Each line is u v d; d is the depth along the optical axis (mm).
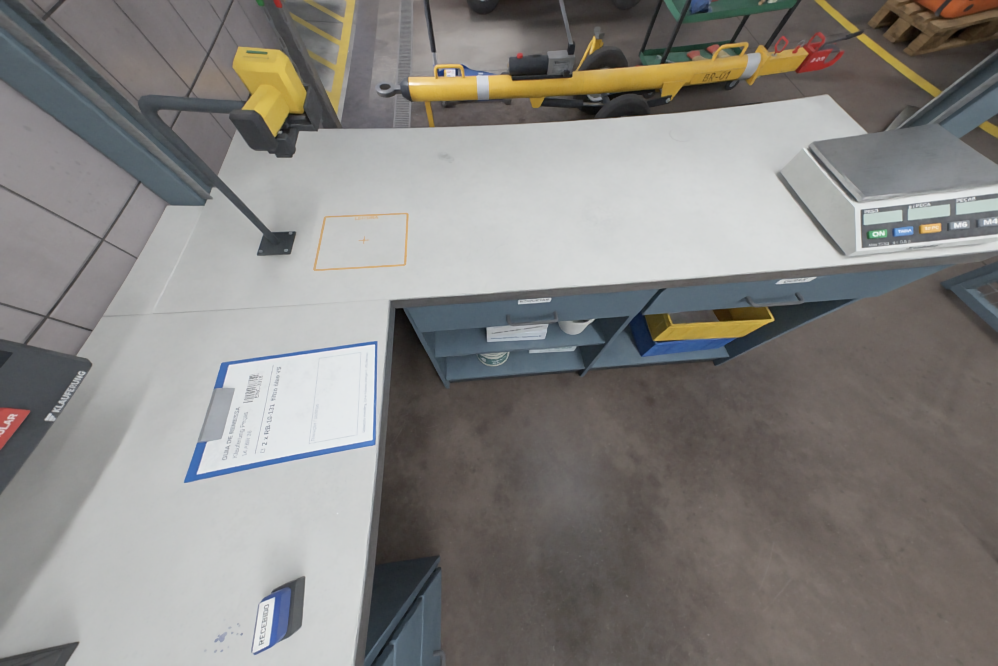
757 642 1212
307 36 3160
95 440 619
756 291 922
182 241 835
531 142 1061
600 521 1349
